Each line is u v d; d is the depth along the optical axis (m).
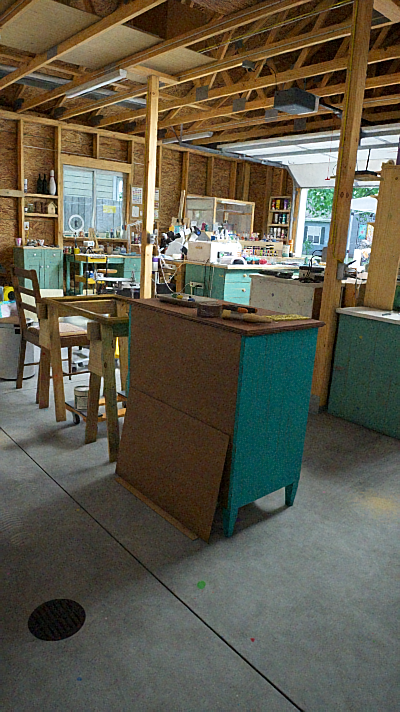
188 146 6.910
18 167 6.835
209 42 6.103
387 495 2.330
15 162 6.827
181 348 1.992
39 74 5.193
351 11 6.436
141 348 2.218
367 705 1.232
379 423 3.106
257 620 1.511
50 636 1.391
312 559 1.826
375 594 1.652
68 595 1.563
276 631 1.471
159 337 2.100
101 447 2.659
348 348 3.216
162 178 8.528
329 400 3.382
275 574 1.731
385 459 2.726
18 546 1.787
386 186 3.215
